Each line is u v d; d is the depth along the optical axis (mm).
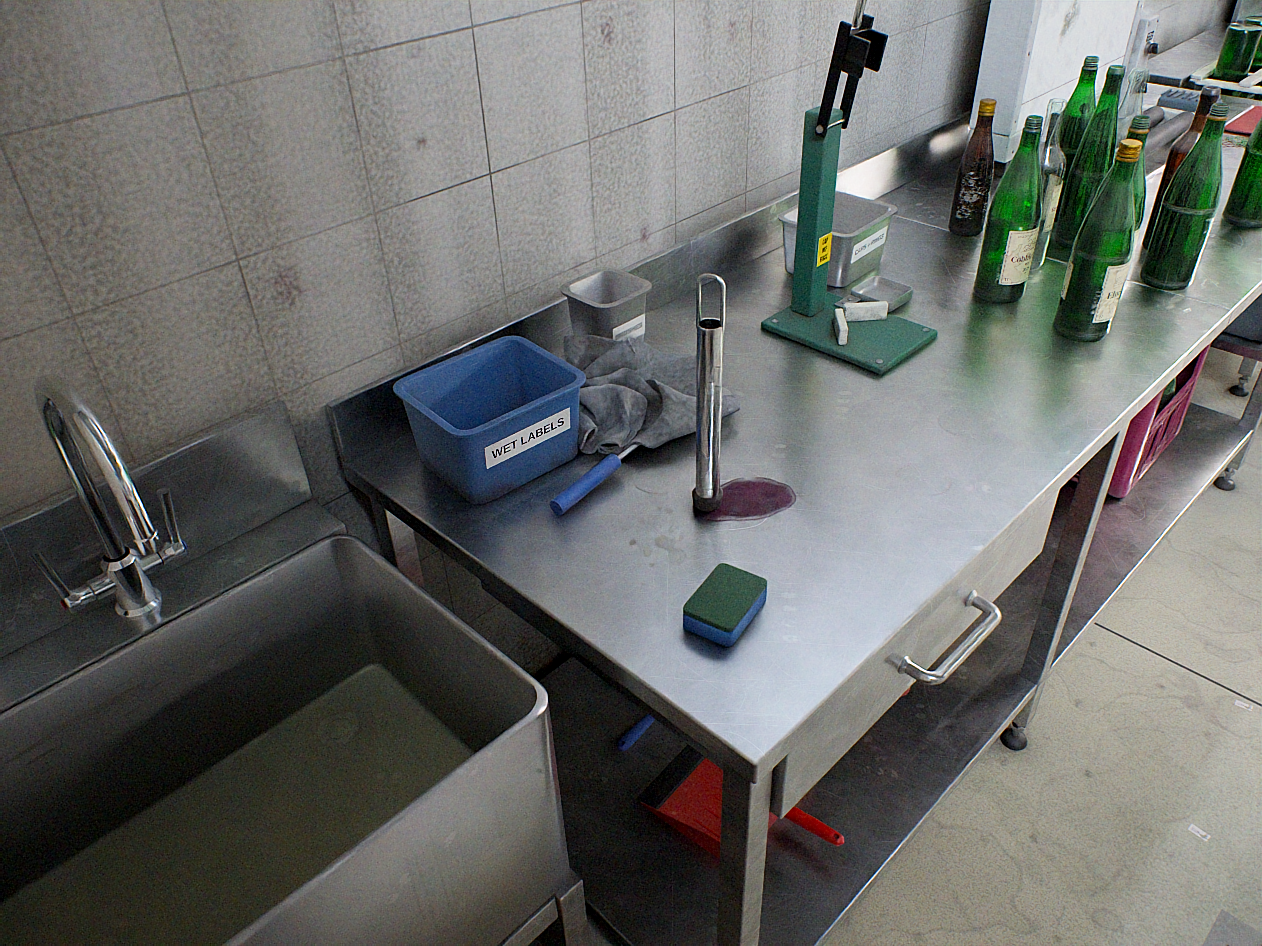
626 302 1460
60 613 1173
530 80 1414
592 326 1489
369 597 1347
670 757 1792
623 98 1557
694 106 1681
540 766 1092
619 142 1589
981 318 1687
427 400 1365
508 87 1392
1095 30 2252
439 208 1391
